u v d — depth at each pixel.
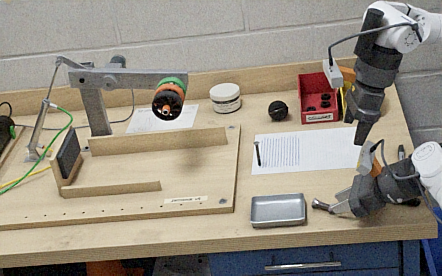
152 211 1.798
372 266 1.769
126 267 2.608
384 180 1.586
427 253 2.280
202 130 2.004
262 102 2.255
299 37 2.229
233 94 2.195
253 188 1.854
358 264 1.769
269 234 1.684
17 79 2.374
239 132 2.081
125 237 1.754
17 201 1.929
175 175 1.926
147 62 2.309
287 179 1.867
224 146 2.019
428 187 1.484
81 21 2.252
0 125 2.214
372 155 1.594
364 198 1.614
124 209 1.823
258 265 1.793
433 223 1.635
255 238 1.692
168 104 1.801
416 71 2.262
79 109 2.388
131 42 2.277
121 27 2.253
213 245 1.711
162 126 2.212
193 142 2.026
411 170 1.562
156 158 2.017
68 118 2.353
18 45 2.310
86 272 2.618
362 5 2.163
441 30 1.519
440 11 2.159
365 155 1.581
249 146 2.037
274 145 2.021
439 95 2.299
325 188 1.809
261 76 2.279
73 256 1.758
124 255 1.746
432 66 2.250
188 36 2.253
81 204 1.872
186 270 2.519
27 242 1.796
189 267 2.556
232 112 2.225
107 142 2.046
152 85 1.948
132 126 2.240
